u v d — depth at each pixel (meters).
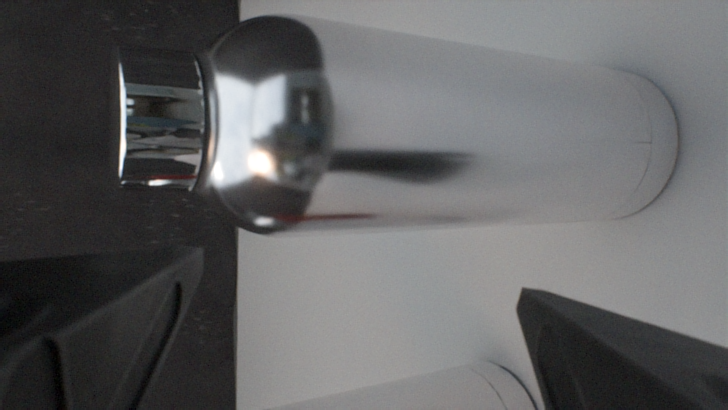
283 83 0.138
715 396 0.056
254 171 0.141
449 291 0.355
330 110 0.141
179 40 0.675
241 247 0.719
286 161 0.140
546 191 0.193
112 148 0.146
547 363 0.086
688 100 0.223
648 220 0.239
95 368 0.057
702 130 0.219
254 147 0.139
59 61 0.617
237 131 0.139
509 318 0.310
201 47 0.690
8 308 0.054
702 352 0.069
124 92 0.130
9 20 0.586
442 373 0.299
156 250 0.090
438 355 0.366
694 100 0.221
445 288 0.359
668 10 0.230
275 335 0.620
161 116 0.134
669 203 0.230
